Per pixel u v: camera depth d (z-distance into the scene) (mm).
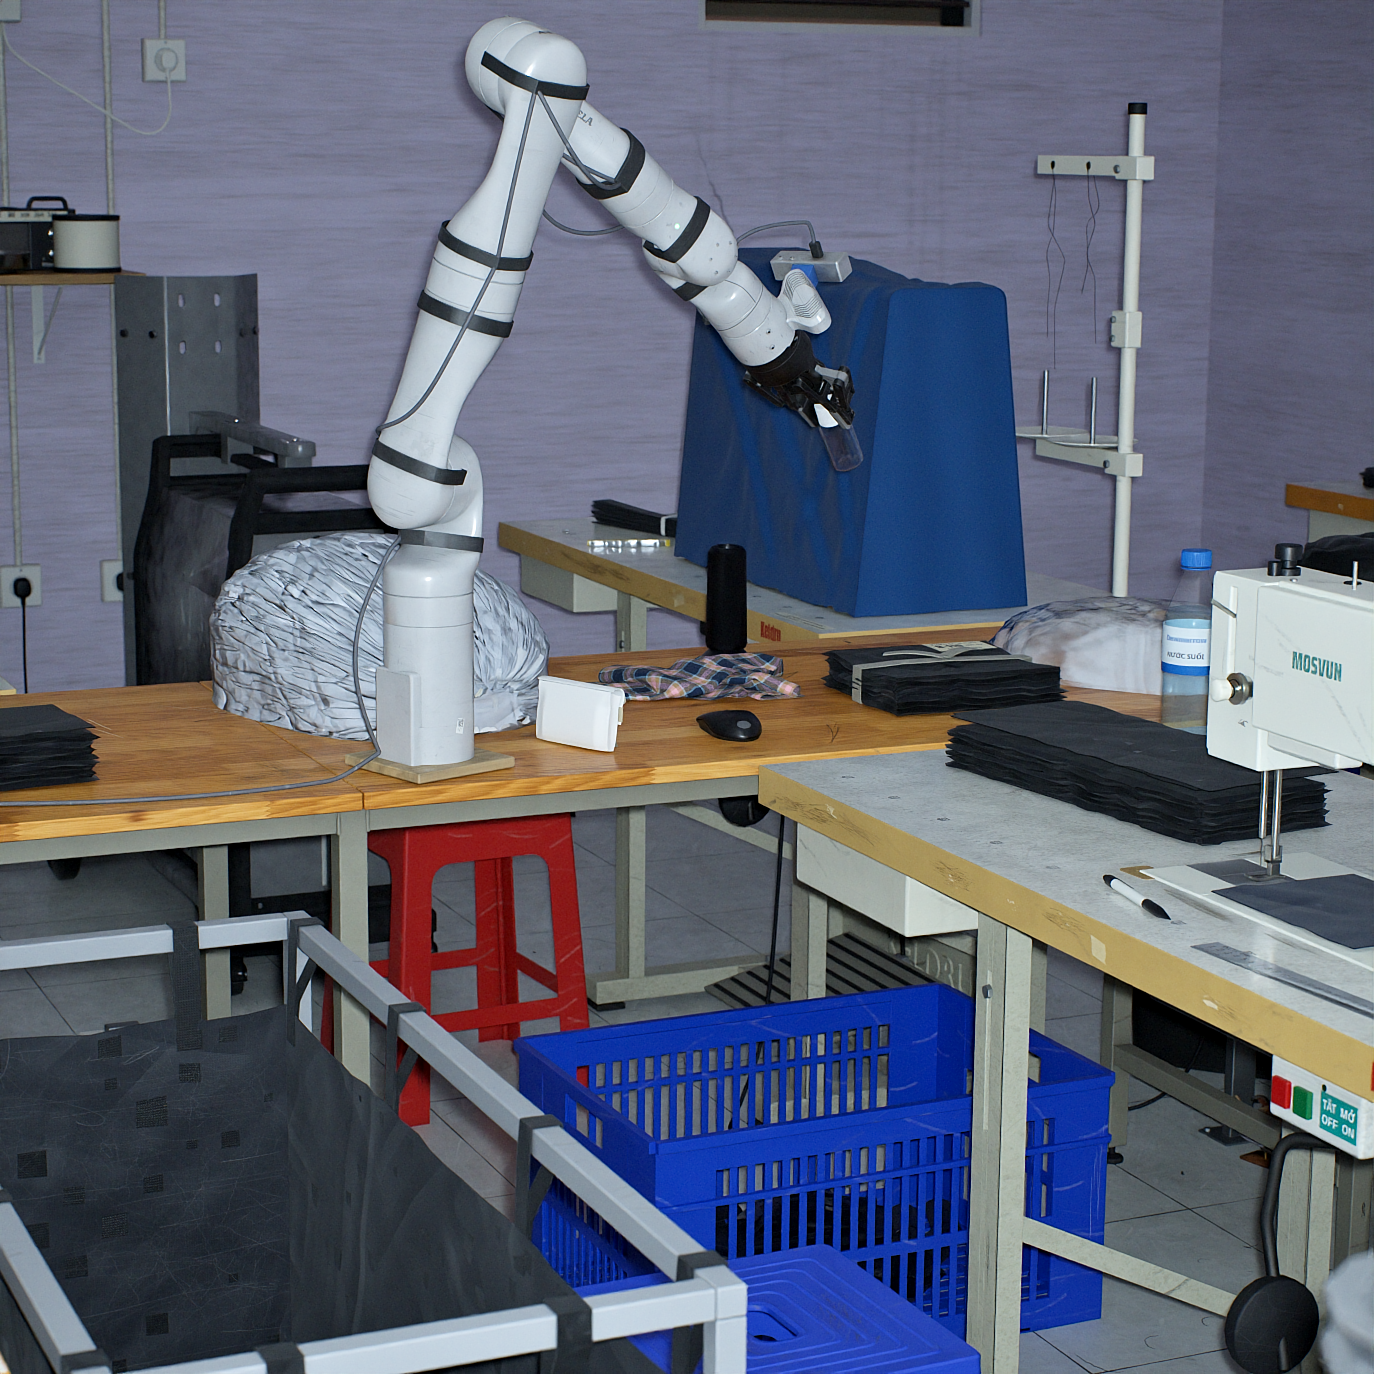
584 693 3057
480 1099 2044
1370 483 5419
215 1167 2479
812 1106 3737
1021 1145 2773
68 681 6243
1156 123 7103
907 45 6792
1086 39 6983
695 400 4390
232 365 5298
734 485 4257
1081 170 4036
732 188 6674
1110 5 6993
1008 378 3947
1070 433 4198
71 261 5827
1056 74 6966
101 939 2408
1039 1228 2828
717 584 3546
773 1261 2486
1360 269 6698
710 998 4777
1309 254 6871
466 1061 2092
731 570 3541
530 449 6583
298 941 2447
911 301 3865
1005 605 4004
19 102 5989
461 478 2882
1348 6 6672
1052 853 2633
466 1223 2079
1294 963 2286
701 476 4367
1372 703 2312
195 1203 2478
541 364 6558
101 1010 4685
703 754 3044
